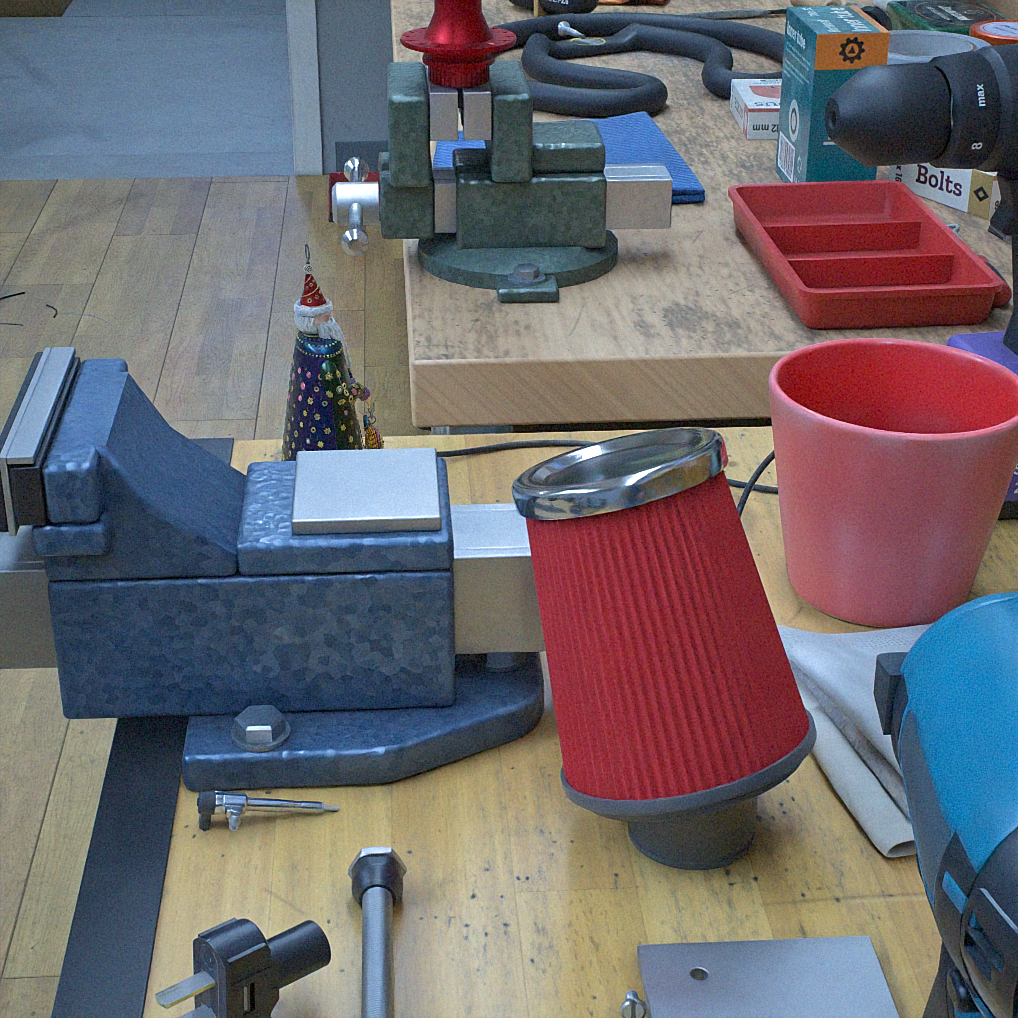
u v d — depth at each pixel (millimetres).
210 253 3806
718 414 1018
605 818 658
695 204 1243
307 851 641
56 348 708
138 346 3341
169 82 5106
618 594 591
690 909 613
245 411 3079
